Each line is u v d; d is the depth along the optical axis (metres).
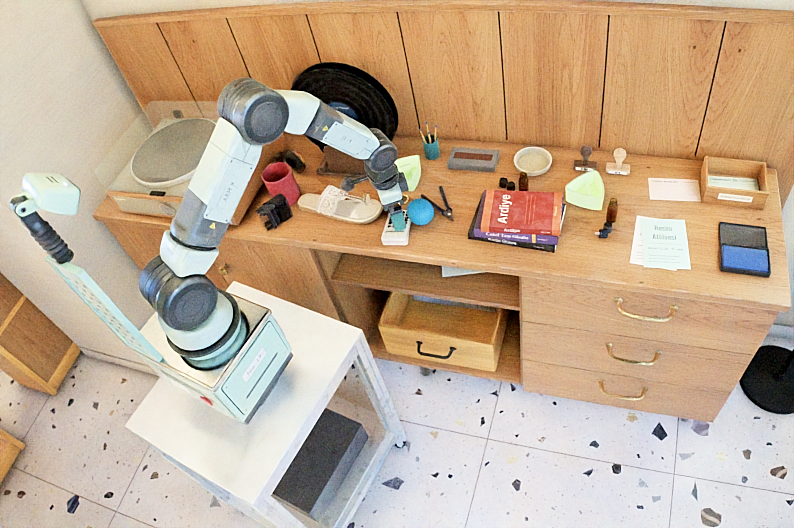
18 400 2.399
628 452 1.807
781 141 1.335
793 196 1.470
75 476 2.123
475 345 1.804
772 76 1.218
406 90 1.599
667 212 1.380
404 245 1.474
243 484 1.256
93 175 1.870
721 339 1.346
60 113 1.707
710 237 1.312
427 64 1.509
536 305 1.473
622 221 1.390
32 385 2.372
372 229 1.528
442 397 2.057
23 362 2.212
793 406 1.750
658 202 1.404
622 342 1.484
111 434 2.211
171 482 2.043
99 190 1.904
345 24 1.485
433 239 1.468
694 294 1.236
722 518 1.621
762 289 1.203
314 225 1.577
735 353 1.371
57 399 2.364
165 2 1.617
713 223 1.334
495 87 1.500
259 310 1.234
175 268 1.052
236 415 1.235
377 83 1.479
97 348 2.354
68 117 1.738
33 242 1.709
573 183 1.444
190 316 1.095
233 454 1.305
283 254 1.651
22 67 1.556
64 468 2.153
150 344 1.160
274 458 1.282
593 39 1.304
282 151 1.799
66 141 1.745
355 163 1.628
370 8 1.418
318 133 1.121
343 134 1.156
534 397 1.990
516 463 1.863
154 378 2.338
